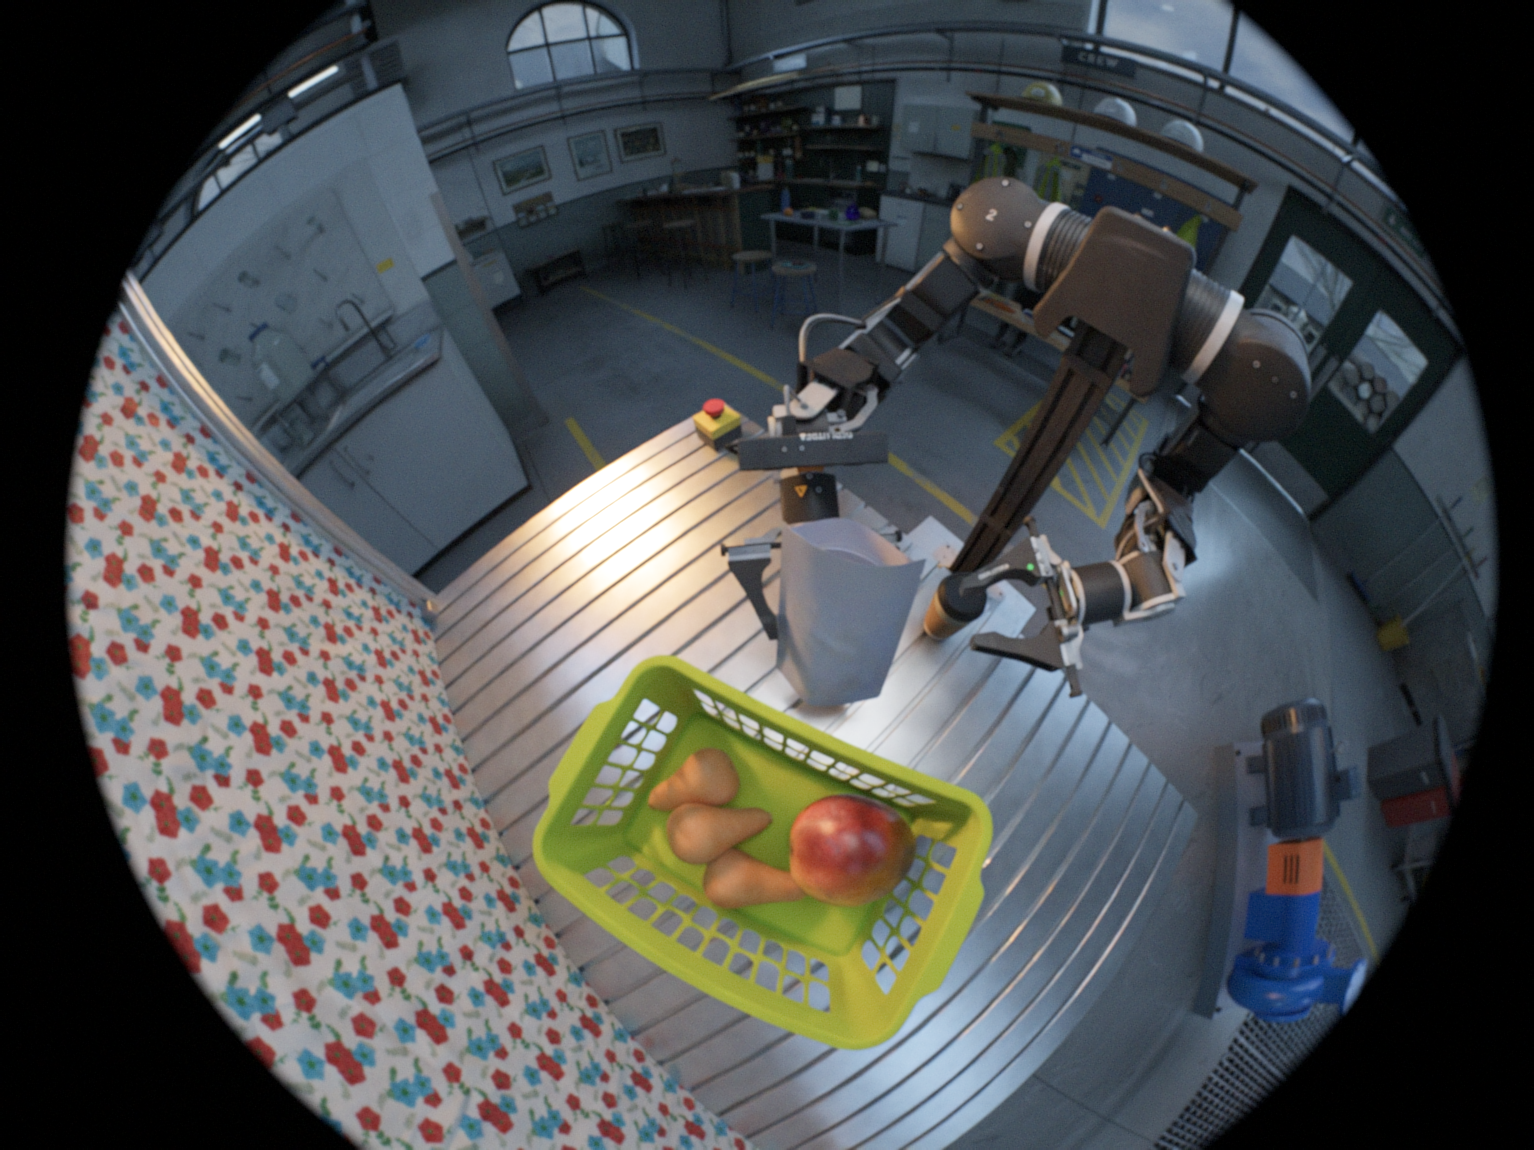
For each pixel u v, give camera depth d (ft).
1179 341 0.616
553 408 7.004
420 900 0.595
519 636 1.700
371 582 1.328
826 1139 0.452
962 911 0.711
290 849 0.308
